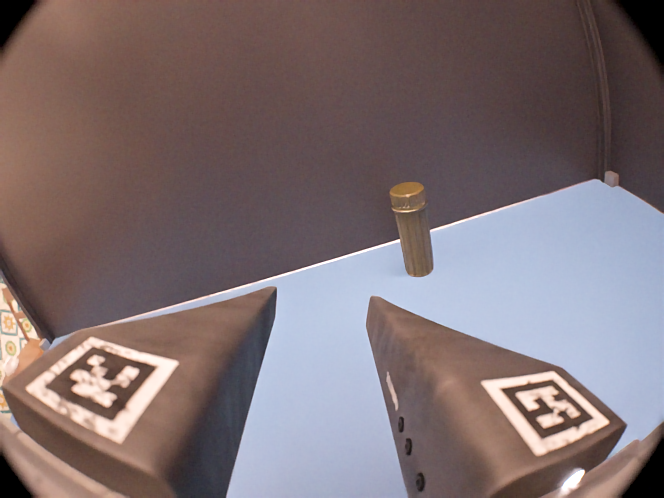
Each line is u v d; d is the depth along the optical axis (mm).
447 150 282
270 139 265
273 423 180
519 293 208
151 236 302
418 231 242
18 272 302
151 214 289
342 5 205
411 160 286
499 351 54
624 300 149
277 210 301
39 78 180
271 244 320
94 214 279
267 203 297
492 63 234
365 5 206
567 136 274
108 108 225
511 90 248
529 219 284
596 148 280
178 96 233
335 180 291
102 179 261
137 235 299
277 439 168
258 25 209
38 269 304
